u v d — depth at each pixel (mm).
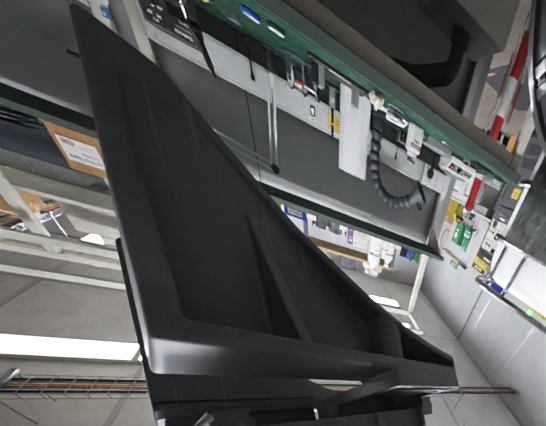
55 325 2070
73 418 1655
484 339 4332
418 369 81
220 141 56
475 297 4482
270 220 63
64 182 1191
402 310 2021
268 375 57
